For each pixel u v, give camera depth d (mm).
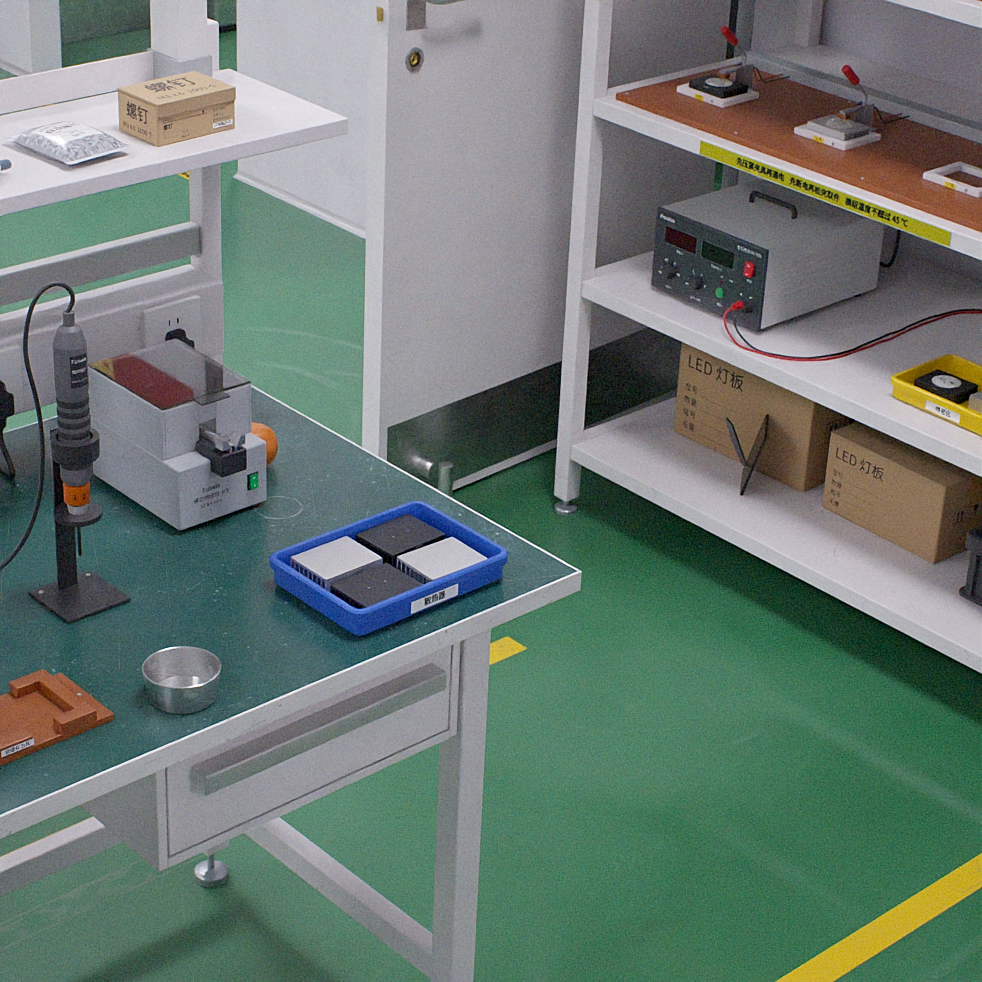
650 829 3394
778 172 3626
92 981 3033
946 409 3581
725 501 4030
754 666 3821
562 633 3890
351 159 5490
